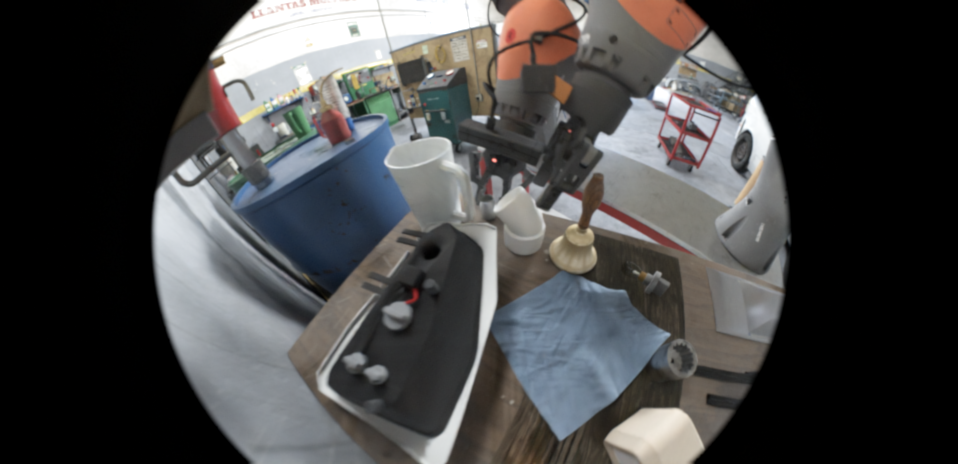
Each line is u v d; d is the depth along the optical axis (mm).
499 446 161
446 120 2298
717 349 159
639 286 258
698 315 202
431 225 357
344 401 195
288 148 690
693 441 68
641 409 144
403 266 242
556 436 158
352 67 3434
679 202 488
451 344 196
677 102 4466
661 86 6731
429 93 2100
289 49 2175
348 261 534
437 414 164
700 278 237
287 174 432
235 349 155
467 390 178
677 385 154
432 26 4672
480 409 194
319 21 2307
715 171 1707
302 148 629
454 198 354
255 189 438
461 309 222
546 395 191
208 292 184
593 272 290
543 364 215
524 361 224
